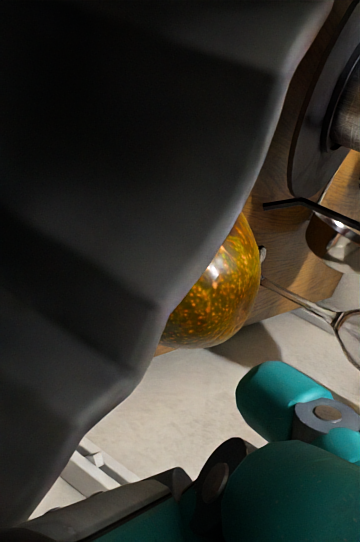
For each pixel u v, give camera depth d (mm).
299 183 444
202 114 146
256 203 470
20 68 160
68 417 132
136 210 151
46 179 157
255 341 640
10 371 136
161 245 147
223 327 252
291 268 676
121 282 142
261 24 136
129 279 143
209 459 100
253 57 135
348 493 70
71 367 142
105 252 146
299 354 663
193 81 143
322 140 435
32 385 135
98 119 157
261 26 136
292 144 398
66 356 144
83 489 284
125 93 152
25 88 162
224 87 141
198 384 466
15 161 159
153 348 145
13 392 135
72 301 148
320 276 849
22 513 128
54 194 155
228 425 419
